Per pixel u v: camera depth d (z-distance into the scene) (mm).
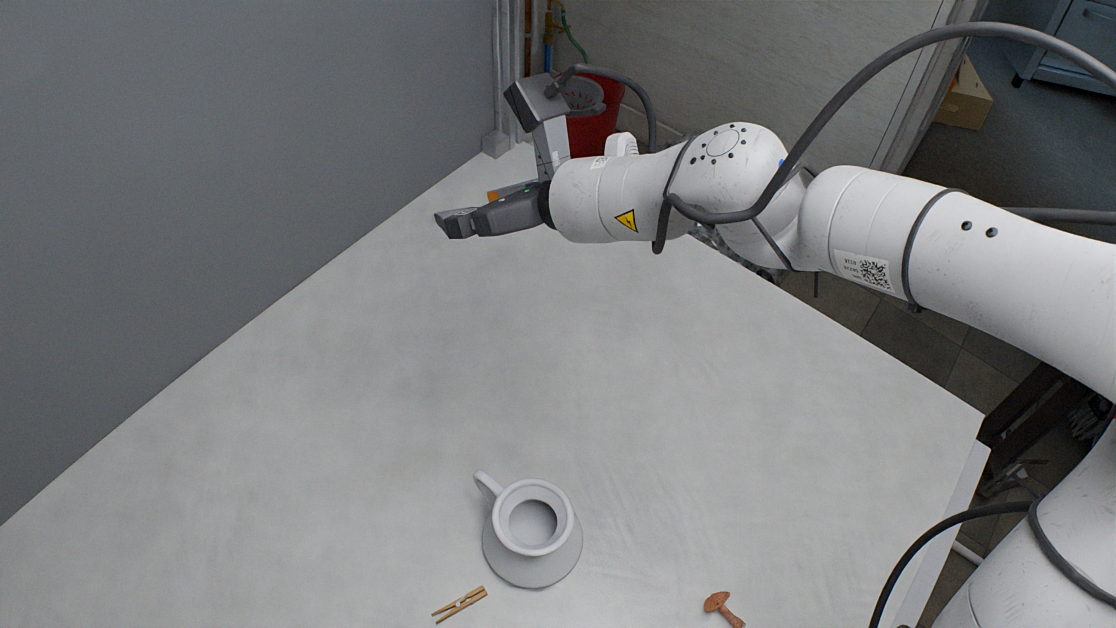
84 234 724
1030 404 1573
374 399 966
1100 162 2745
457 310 1071
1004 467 1682
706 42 2142
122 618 747
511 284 1107
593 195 539
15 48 551
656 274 1132
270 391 965
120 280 800
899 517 876
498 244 1160
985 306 309
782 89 2066
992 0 3199
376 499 873
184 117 760
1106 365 254
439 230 1176
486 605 795
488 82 1207
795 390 1001
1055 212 325
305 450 911
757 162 428
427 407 962
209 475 878
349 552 827
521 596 804
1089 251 262
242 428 926
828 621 789
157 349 909
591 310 1080
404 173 1159
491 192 729
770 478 911
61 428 825
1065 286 269
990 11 3226
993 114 2899
